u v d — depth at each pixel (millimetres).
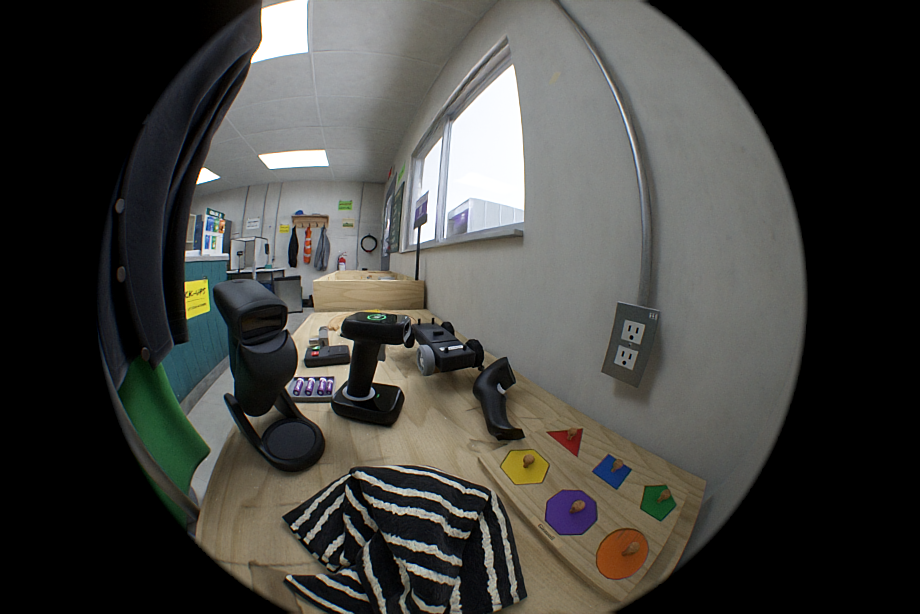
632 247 232
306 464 145
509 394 368
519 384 404
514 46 314
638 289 228
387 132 1933
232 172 1643
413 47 673
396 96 1279
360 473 126
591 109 223
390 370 437
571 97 250
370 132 1882
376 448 215
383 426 261
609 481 125
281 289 2562
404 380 402
